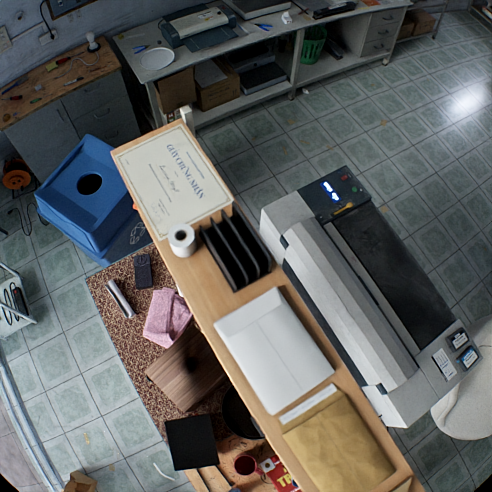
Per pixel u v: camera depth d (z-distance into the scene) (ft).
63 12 5.518
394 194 9.091
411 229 8.709
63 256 8.213
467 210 8.986
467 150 9.819
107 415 6.852
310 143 9.636
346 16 8.130
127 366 4.669
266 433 2.418
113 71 7.033
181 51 7.318
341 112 10.129
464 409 5.776
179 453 3.548
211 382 3.712
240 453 4.192
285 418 2.456
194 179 3.218
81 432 6.656
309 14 8.025
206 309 2.771
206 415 3.740
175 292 5.100
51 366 7.184
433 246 8.541
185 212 3.088
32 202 8.771
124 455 6.529
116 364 7.296
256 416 2.467
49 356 7.270
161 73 7.030
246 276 2.684
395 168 9.416
